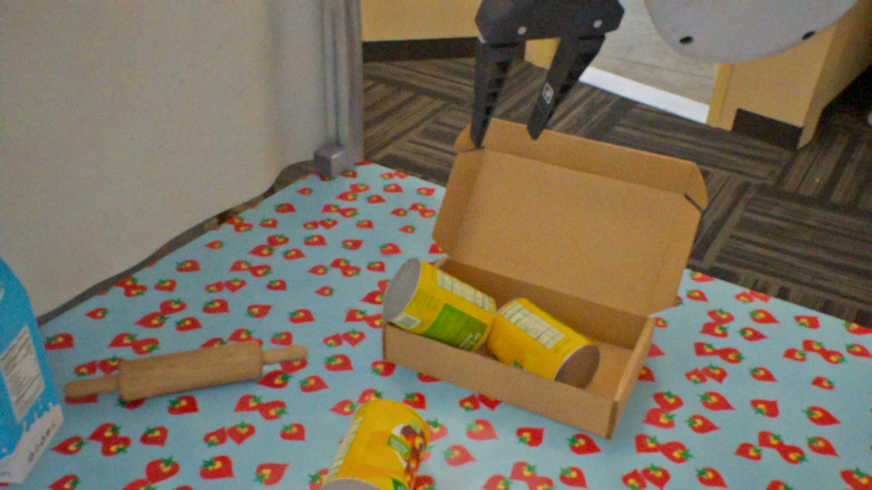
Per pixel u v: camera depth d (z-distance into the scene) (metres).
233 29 1.117
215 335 0.993
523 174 1.030
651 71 3.934
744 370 0.982
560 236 1.008
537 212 1.020
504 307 0.937
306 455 0.846
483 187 1.045
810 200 2.980
